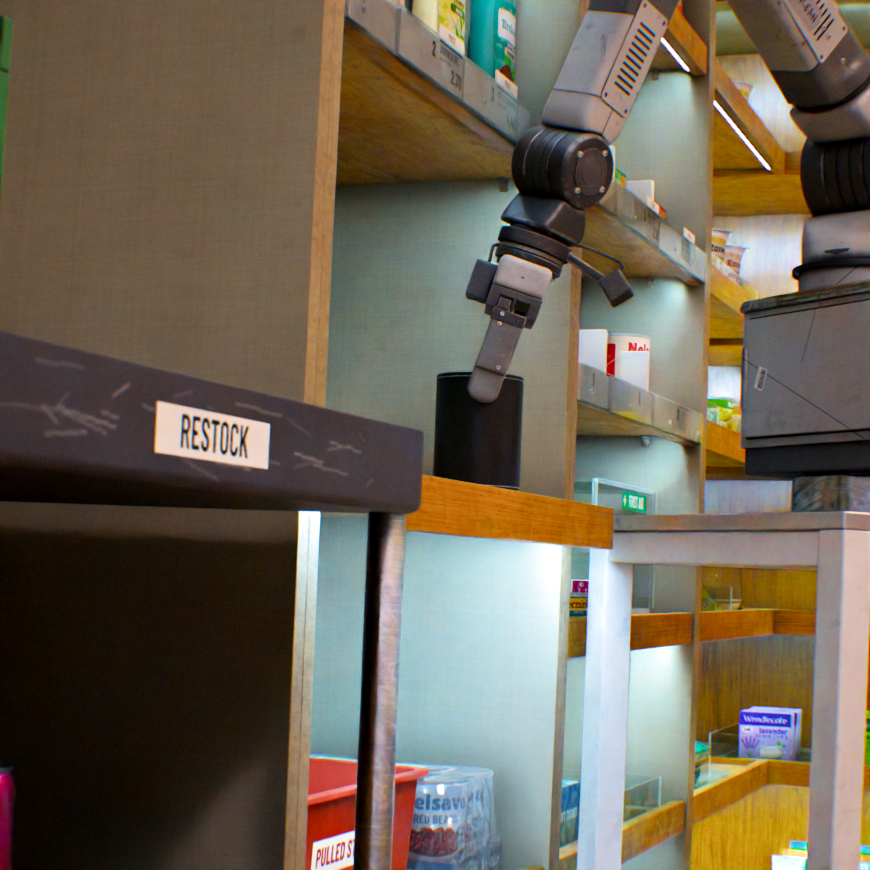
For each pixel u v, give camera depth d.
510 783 1.856
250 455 0.934
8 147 1.389
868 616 1.571
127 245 1.340
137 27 1.355
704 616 2.518
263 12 1.316
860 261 1.824
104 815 1.305
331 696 1.938
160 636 1.301
